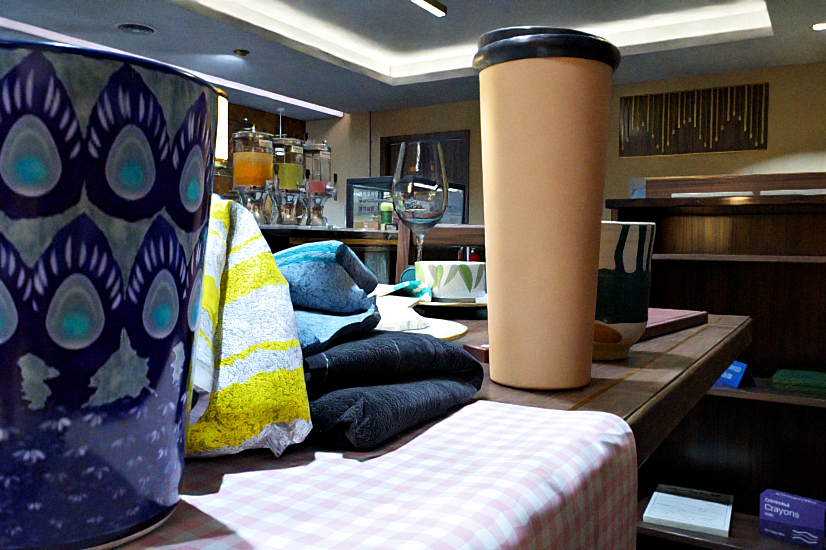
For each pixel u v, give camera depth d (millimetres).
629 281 487
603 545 279
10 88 157
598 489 273
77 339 169
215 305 268
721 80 6297
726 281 2122
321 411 275
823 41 5308
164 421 191
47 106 160
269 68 6299
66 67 160
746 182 2088
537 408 349
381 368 314
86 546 177
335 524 202
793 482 2044
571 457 266
